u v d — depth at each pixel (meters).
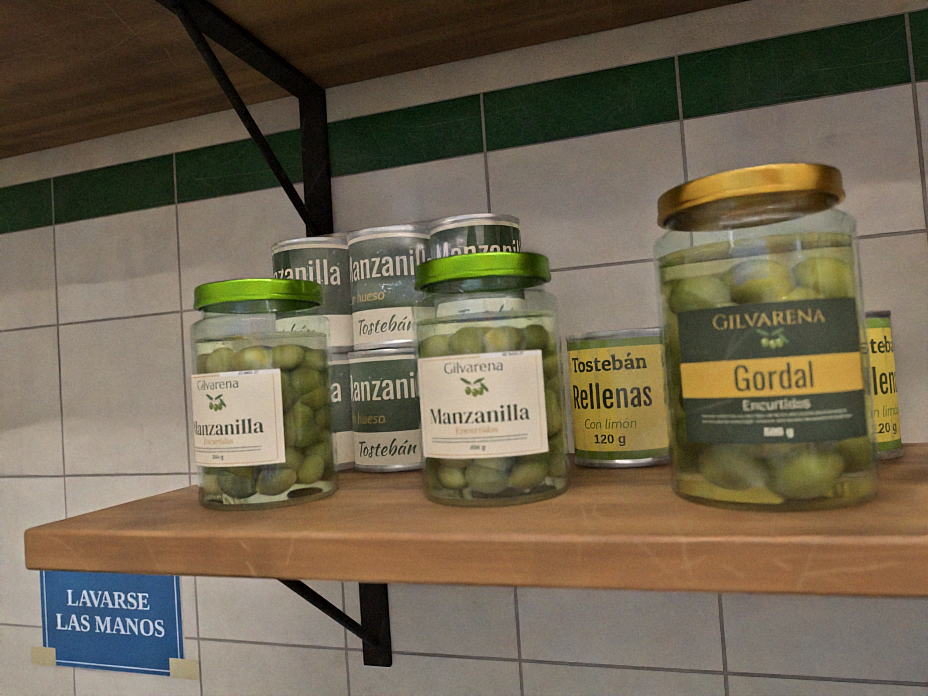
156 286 0.633
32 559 0.347
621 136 0.508
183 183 0.626
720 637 0.480
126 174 0.646
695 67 0.492
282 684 0.585
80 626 0.650
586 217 0.514
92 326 0.656
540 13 0.480
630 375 0.422
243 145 0.607
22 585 0.677
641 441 0.421
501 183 0.535
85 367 0.657
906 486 0.311
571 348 0.447
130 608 0.632
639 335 0.424
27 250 0.683
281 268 0.503
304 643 0.579
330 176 0.580
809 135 0.469
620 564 0.259
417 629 0.549
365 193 0.570
